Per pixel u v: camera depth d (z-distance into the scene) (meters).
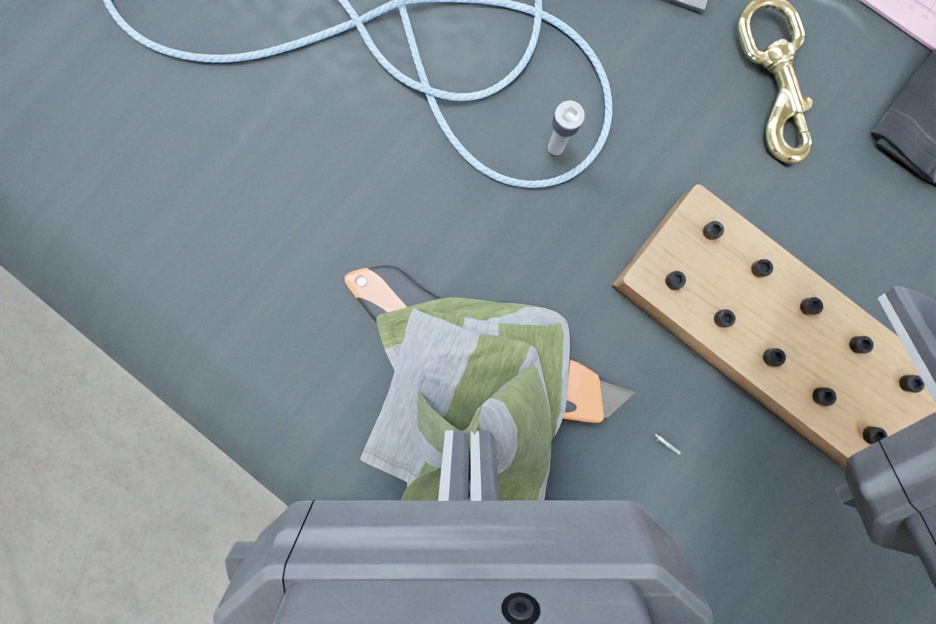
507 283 0.318
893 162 0.330
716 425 0.313
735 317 0.291
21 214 0.320
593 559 0.123
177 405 0.333
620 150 0.327
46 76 0.325
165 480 1.124
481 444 0.194
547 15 0.330
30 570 1.102
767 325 0.297
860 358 0.296
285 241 0.318
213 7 0.331
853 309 0.298
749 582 0.305
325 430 0.308
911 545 0.183
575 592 0.118
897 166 0.330
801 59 0.335
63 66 0.326
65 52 0.327
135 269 0.315
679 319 0.296
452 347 0.282
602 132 0.324
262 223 0.319
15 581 1.100
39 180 0.319
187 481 1.125
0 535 1.108
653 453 0.311
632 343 0.316
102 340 0.332
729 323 0.290
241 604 0.123
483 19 0.334
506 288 0.318
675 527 0.307
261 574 0.122
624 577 0.121
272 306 0.314
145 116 0.324
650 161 0.327
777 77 0.326
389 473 0.303
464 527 0.133
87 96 0.324
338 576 0.121
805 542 0.307
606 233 0.322
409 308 0.294
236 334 0.313
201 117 0.325
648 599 0.123
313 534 0.131
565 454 0.310
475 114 0.328
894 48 0.337
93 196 0.319
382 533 0.131
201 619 1.100
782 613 0.303
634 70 0.333
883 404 0.294
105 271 0.316
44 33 0.328
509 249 0.320
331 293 0.316
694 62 0.334
